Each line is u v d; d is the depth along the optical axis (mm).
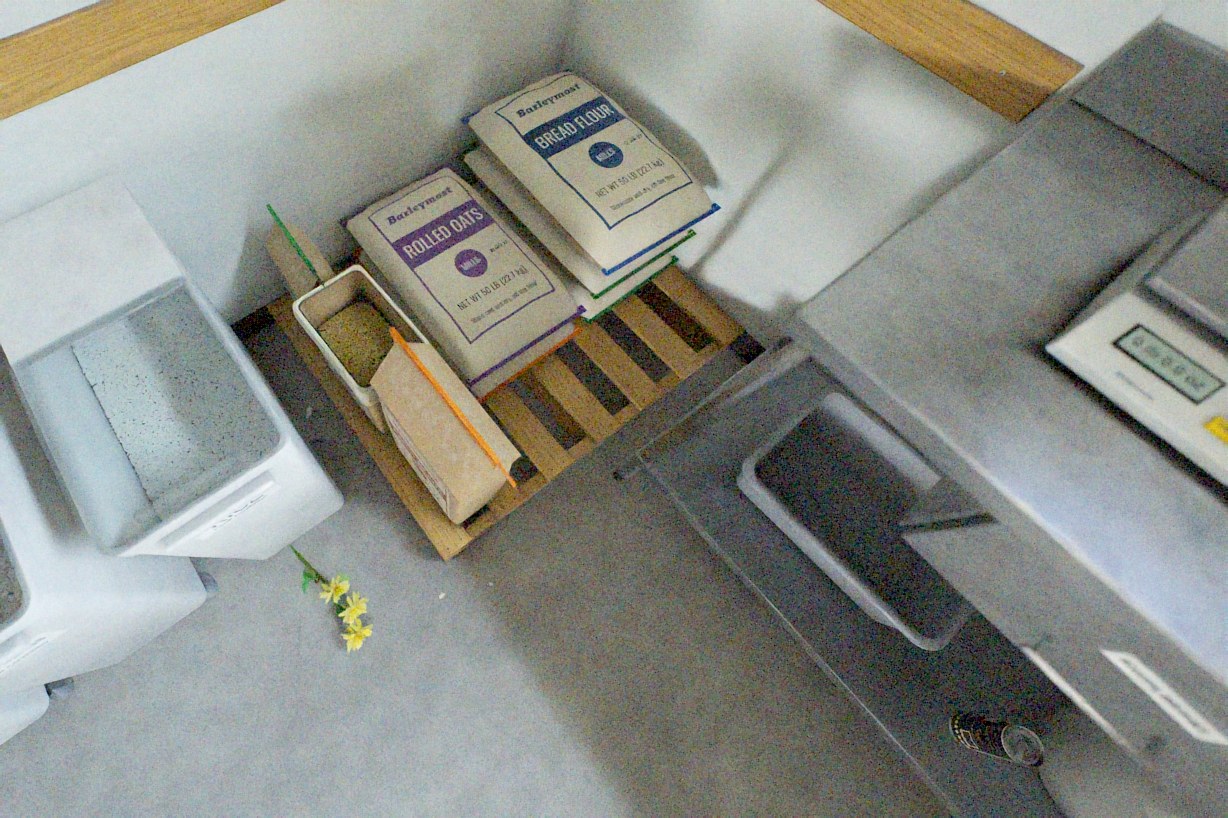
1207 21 623
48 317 826
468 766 1183
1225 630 468
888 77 903
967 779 983
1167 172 681
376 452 1341
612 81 1393
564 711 1225
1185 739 521
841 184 1066
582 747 1197
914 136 921
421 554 1362
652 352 1594
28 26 742
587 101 1306
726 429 1253
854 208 1072
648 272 1471
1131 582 484
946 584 1050
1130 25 669
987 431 541
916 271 619
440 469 892
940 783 981
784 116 1082
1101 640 534
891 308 599
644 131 1274
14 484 793
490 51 1308
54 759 1186
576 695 1238
